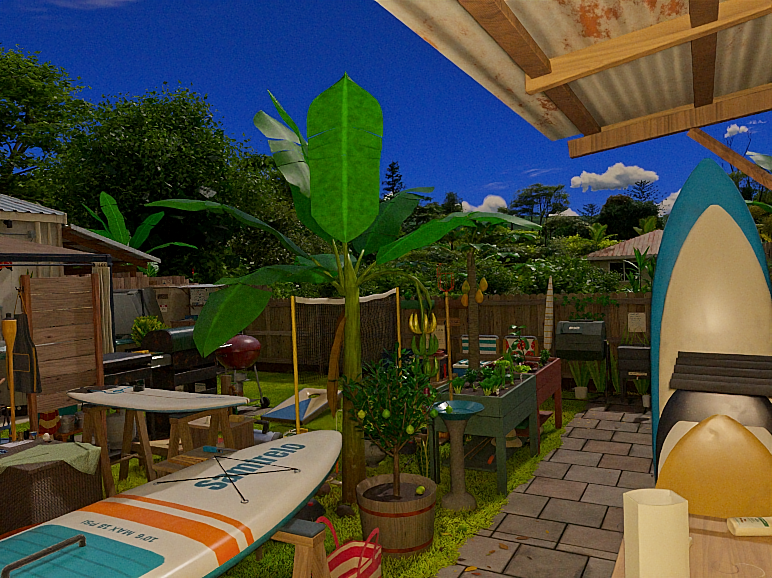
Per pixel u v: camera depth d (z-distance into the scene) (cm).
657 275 302.4
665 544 132.1
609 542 356.7
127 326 955.2
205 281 2347.0
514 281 2348.2
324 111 343.2
